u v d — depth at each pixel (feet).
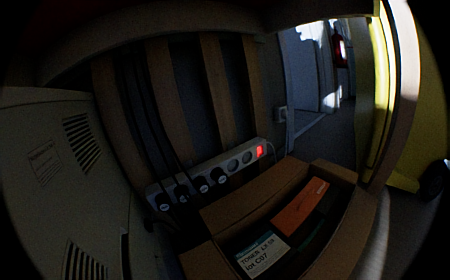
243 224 0.763
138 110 0.975
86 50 0.382
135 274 0.289
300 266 0.461
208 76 1.001
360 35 0.780
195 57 1.097
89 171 0.407
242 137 1.621
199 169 1.069
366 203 0.462
